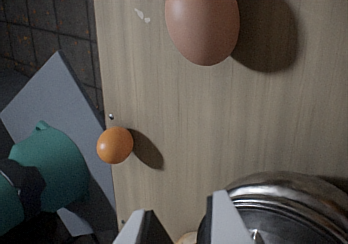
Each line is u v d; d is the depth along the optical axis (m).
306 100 0.227
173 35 0.217
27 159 0.671
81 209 0.806
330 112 0.221
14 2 1.687
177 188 0.332
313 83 0.221
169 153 0.320
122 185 0.381
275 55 0.228
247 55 0.240
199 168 0.306
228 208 0.079
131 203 0.385
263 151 0.262
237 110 0.261
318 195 0.199
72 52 1.568
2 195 0.611
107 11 0.298
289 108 0.237
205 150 0.294
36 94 0.730
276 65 0.231
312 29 0.208
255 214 0.207
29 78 1.820
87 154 0.703
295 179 0.211
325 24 0.203
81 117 0.667
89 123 0.659
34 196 0.646
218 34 0.207
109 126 0.355
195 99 0.280
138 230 0.084
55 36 1.596
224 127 0.274
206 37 0.207
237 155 0.277
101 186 0.718
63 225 2.305
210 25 0.204
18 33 1.764
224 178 0.294
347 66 0.204
